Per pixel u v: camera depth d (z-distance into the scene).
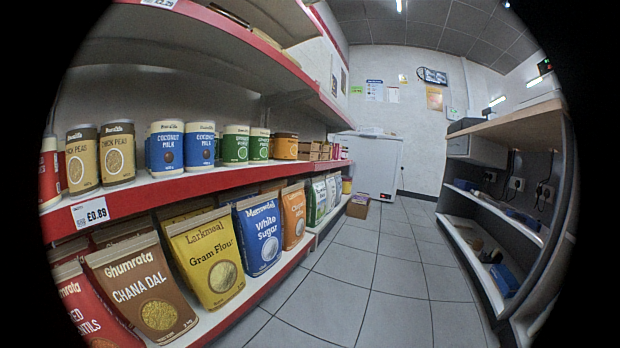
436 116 1.688
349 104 2.310
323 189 0.857
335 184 1.060
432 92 1.609
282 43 0.601
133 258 0.127
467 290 0.381
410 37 1.277
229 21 0.161
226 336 0.286
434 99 1.627
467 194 0.700
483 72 0.907
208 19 0.123
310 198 0.781
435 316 0.329
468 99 1.276
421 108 1.780
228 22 0.161
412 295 0.473
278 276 0.477
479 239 0.544
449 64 1.265
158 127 0.167
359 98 2.209
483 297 0.274
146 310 0.107
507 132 0.305
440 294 0.430
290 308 0.453
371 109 2.167
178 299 0.182
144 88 0.217
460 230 0.827
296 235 0.615
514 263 0.268
